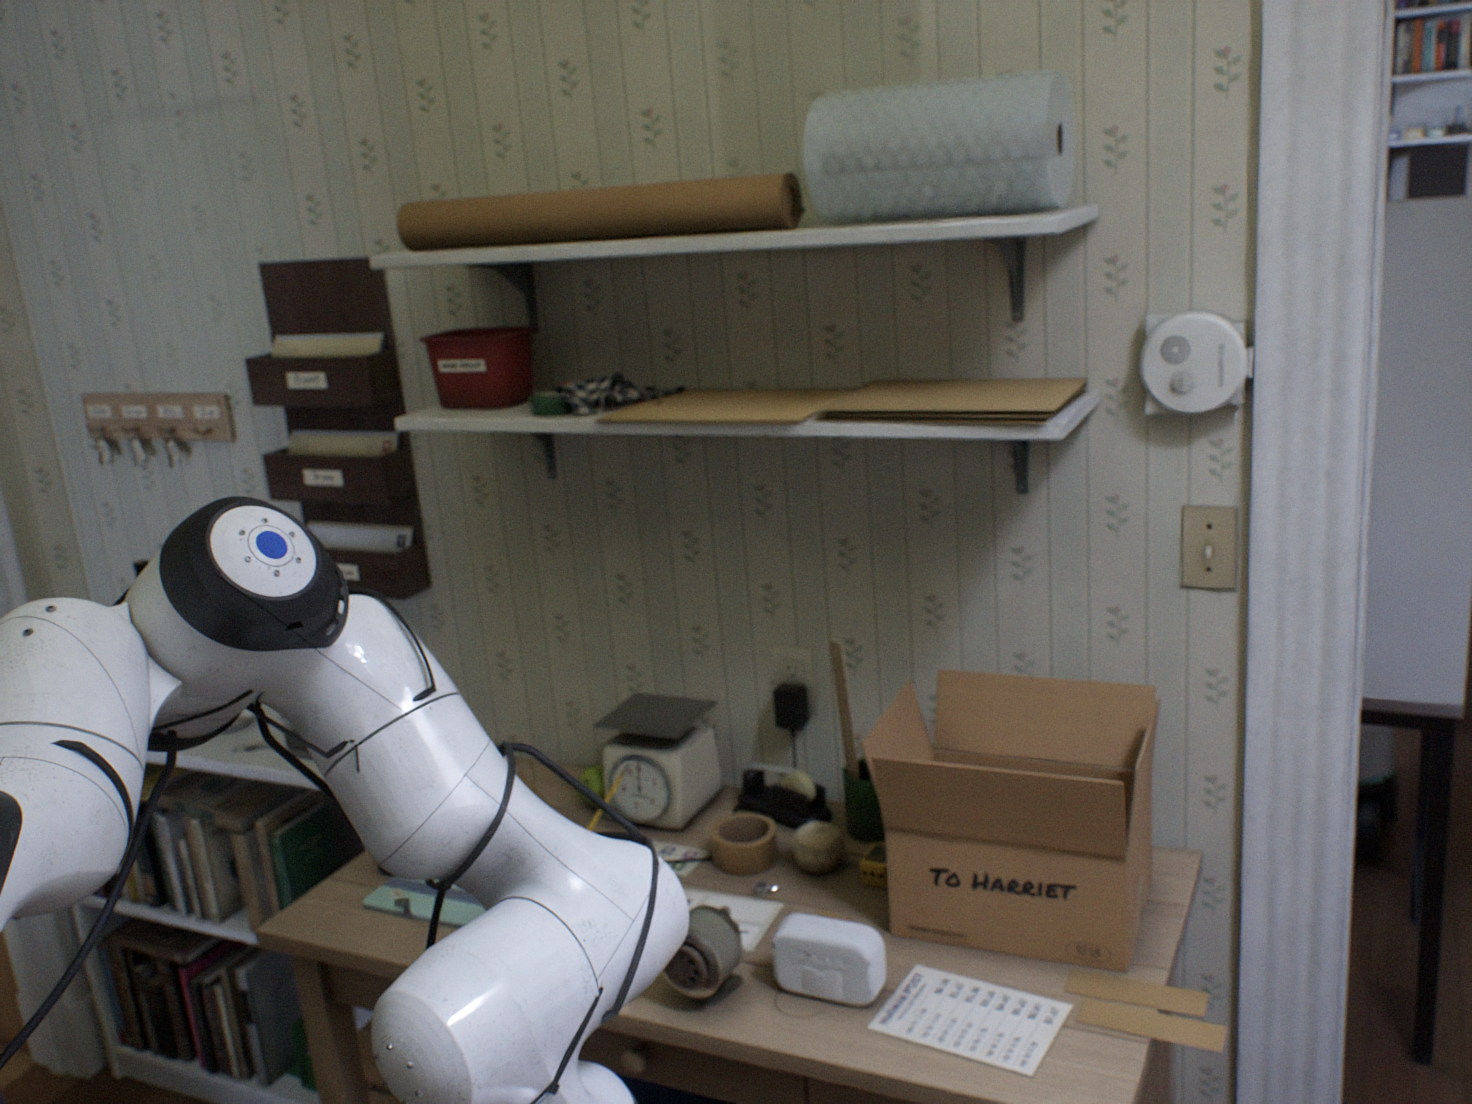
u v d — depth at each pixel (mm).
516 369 2035
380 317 2278
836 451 1997
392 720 917
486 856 934
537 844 931
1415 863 2833
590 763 2370
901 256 1871
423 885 1984
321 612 878
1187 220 1699
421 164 2167
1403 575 2309
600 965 907
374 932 1876
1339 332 1645
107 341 2589
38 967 2801
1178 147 1680
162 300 2497
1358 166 1584
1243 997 1943
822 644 2101
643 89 1966
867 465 1982
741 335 2010
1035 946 1684
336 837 2596
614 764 2103
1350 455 1678
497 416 1975
